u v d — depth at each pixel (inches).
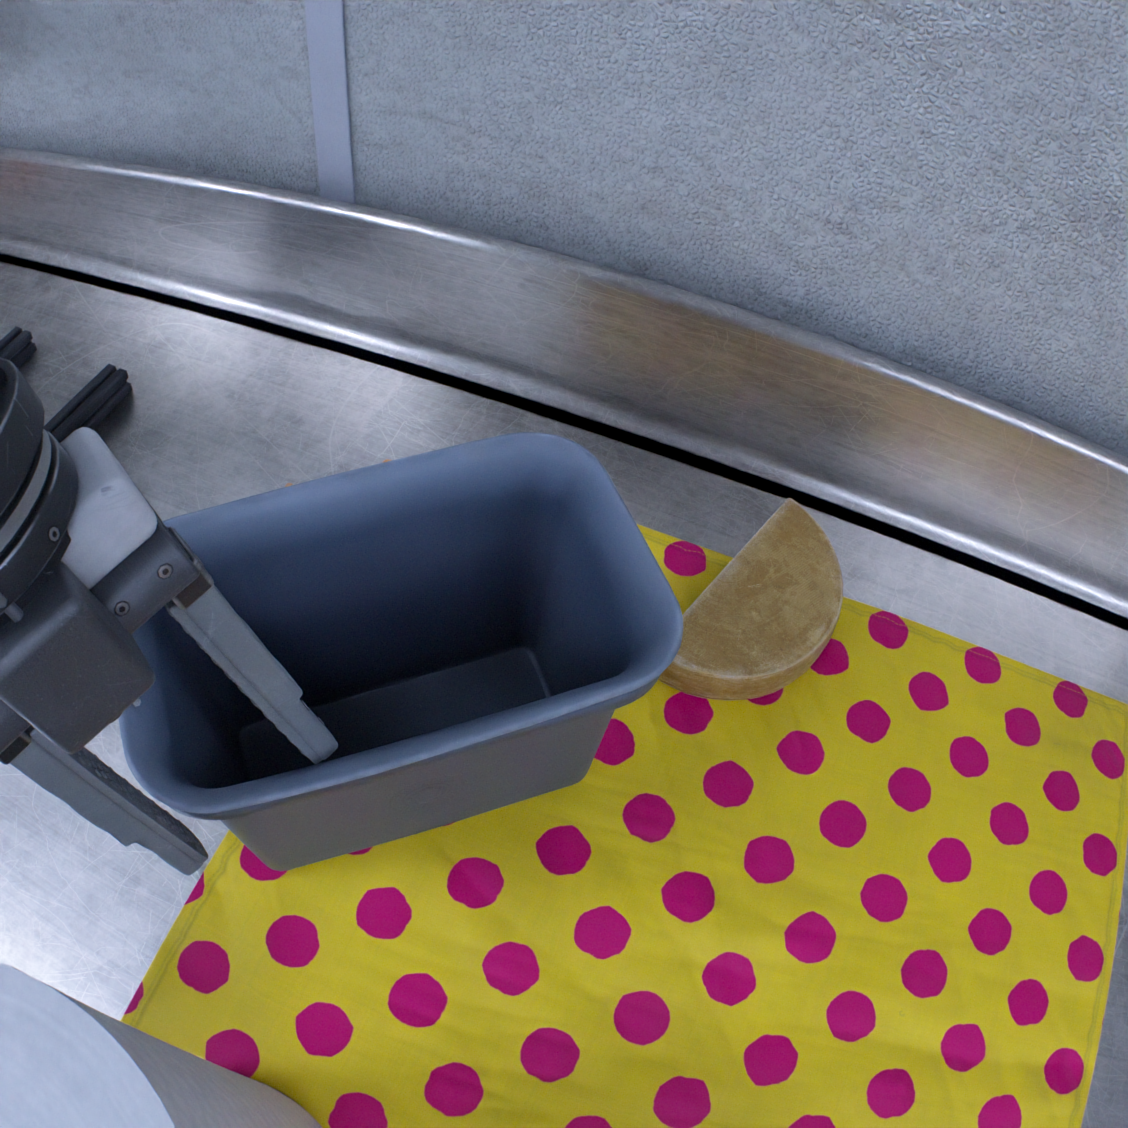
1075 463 19.16
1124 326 17.27
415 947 15.90
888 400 20.36
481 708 18.76
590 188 20.73
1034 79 14.33
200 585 9.70
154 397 23.98
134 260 26.82
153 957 15.31
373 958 15.71
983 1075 14.41
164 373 24.57
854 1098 14.29
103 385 23.05
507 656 19.50
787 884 16.91
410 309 24.22
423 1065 14.57
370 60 19.97
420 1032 14.93
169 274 26.73
